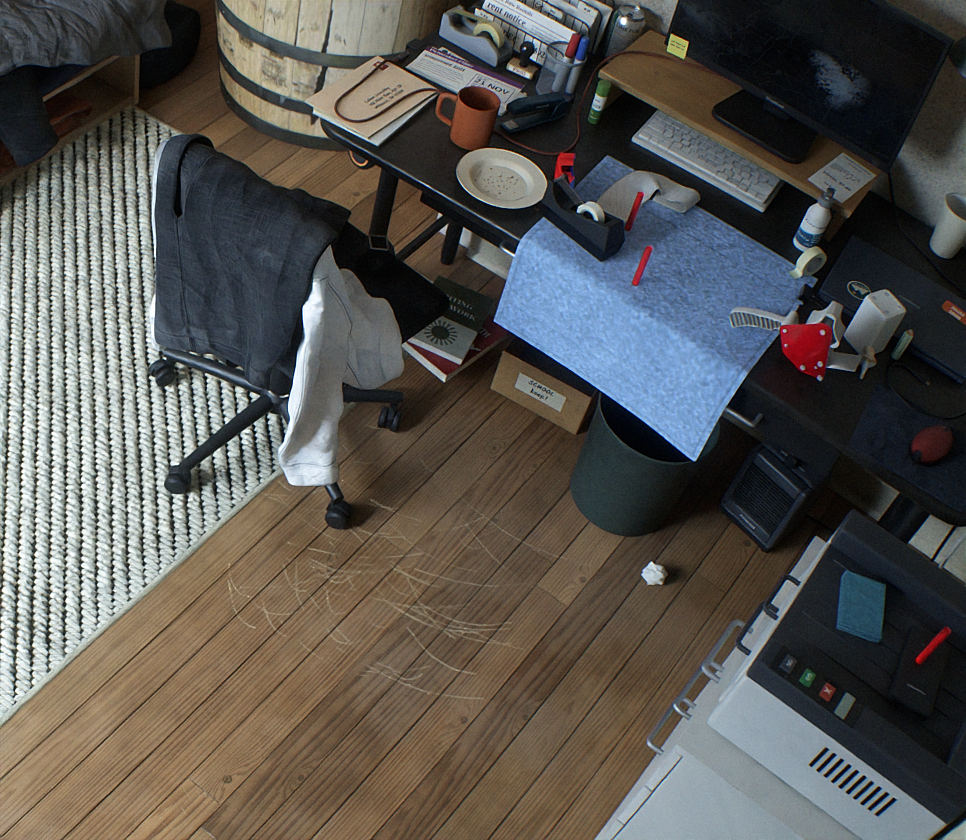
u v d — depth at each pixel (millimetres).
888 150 2114
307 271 2106
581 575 2692
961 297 2146
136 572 2682
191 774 2425
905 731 1616
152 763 2437
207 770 2430
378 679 2546
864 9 1990
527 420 2940
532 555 2721
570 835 2351
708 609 2644
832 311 1942
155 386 2978
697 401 2106
